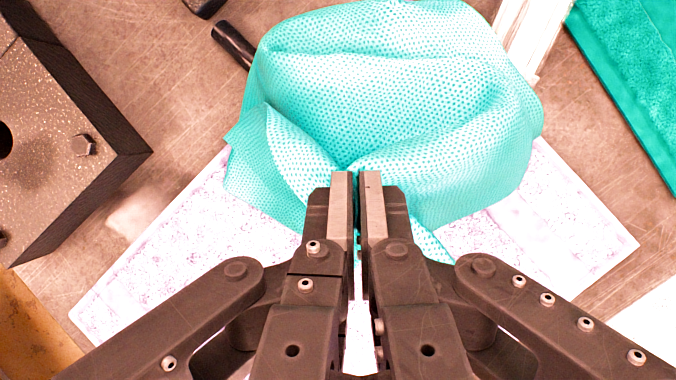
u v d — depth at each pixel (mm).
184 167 318
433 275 97
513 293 85
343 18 210
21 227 293
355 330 313
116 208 330
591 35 264
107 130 285
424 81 200
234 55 285
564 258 286
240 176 302
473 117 167
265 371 67
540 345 76
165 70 309
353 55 197
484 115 167
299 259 97
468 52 210
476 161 167
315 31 211
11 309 454
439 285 94
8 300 453
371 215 112
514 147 187
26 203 290
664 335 346
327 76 198
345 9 212
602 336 75
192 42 304
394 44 205
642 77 263
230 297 88
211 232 318
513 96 175
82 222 334
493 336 95
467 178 178
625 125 273
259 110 246
